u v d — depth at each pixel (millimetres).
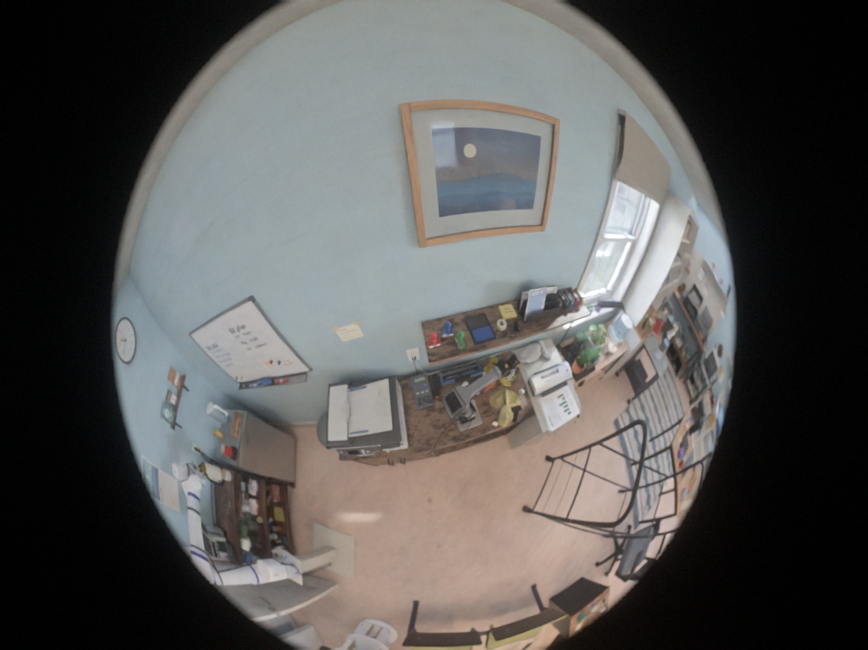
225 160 267
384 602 678
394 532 1187
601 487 986
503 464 1456
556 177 539
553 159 469
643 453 321
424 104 352
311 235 574
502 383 1194
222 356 841
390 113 372
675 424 549
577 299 875
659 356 959
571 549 710
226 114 156
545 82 276
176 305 472
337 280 725
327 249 626
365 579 850
